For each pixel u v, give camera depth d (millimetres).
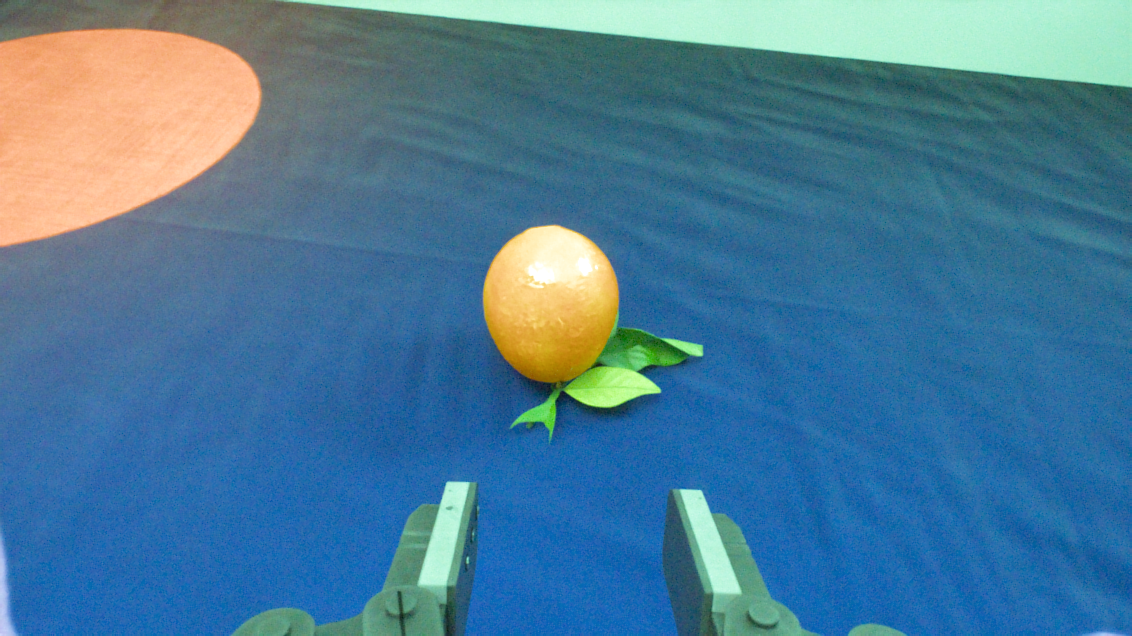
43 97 456
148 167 406
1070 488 278
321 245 363
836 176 428
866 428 295
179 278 342
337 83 484
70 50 503
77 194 385
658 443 285
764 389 307
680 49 544
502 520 259
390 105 466
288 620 104
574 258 267
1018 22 506
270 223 374
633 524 260
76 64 489
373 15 565
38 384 294
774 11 526
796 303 347
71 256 350
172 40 520
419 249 364
